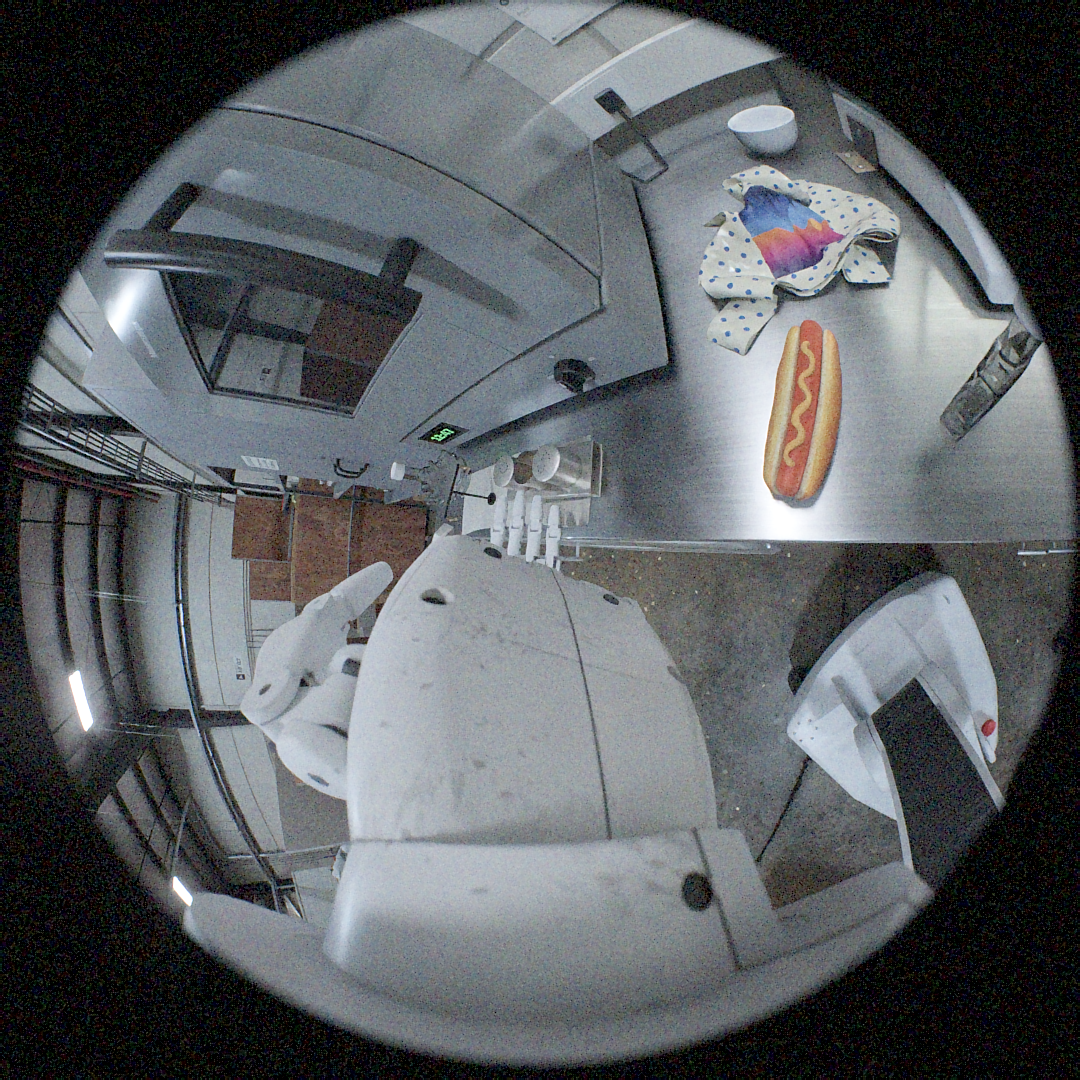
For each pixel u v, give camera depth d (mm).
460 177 108
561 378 290
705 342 262
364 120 54
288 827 1447
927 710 178
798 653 780
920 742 153
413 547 2812
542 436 438
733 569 999
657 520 301
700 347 267
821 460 160
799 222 140
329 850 6465
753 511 231
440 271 160
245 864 3711
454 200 109
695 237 255
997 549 255
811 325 148
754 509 230
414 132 77
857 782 329
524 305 200
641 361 279
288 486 3882
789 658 801
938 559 440
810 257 155
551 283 175
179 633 2171
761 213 146
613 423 348
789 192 127
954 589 262
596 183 216
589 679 51
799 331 162
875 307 125
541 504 337
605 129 215
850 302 143
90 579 2087
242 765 5325
